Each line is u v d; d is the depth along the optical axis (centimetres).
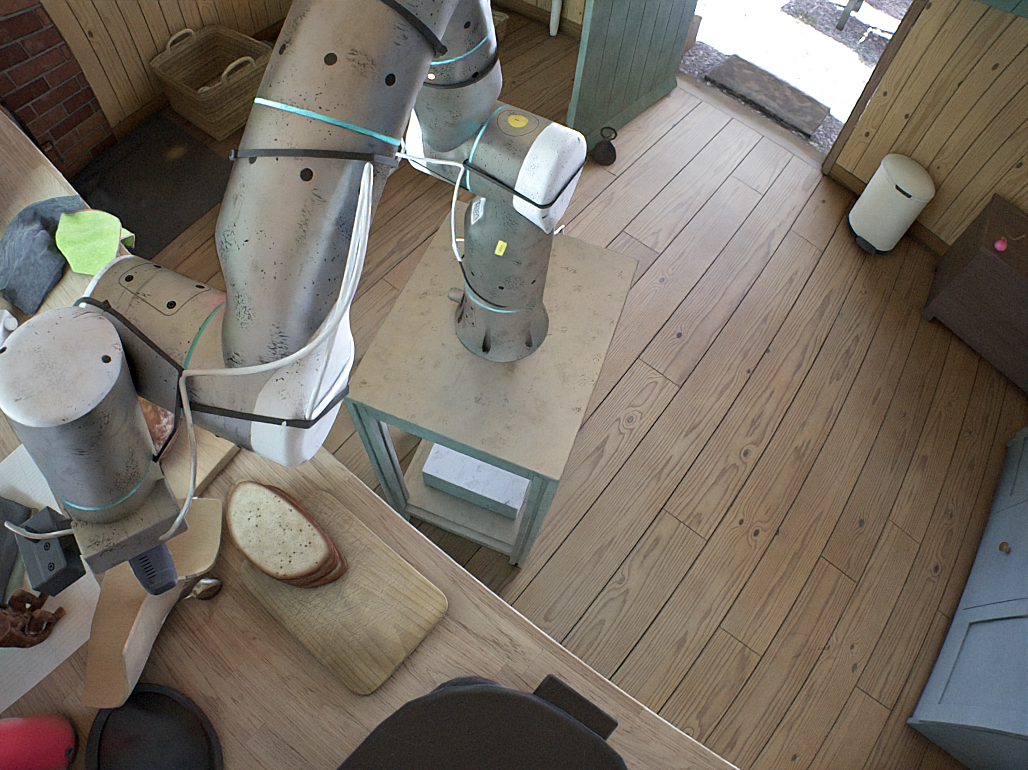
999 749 115.1
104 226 91.1
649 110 250.4
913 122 192.3
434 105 58.6
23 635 56.0
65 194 97.7
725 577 160.9
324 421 43.3
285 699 62.6
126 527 40.1
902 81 184.1
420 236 210.0
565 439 95.0
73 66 192.3
